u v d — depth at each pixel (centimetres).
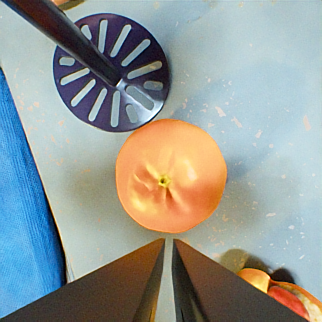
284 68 14.0
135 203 10.6
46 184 16.6
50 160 16.4
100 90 15.5
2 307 27.8
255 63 14.3
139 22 15.1
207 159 10.4
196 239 15.3
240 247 14.9
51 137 16.3
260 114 14.4
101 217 16.1
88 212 16.2
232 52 14.4
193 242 15.3
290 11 13.8
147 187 10.4
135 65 14.8
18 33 16.3
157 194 10.2
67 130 16.1
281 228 14.5
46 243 28.6
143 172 10.5
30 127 16.5
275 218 14.6
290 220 14.4
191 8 14.6
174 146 10.2
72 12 15.7
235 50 14.4
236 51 14.4
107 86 15.1
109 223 16.1
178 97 15.0
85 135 16.0
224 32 14.4
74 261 16.6
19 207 27.2
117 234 16.0
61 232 16.6
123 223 15.9
